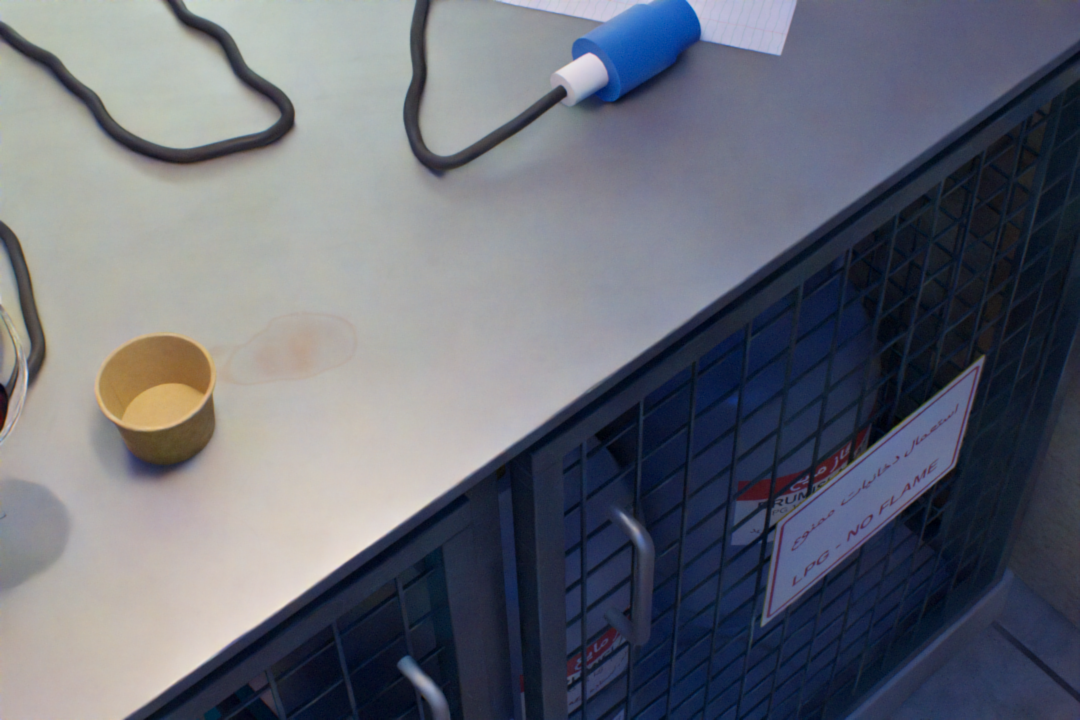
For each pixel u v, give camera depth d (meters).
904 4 1.322
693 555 1.959
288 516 1.071
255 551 1.057
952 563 2.132
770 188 1.213
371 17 1.331
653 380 1.172
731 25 1.311
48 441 1.110
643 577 1.260
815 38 1.302
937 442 1.624
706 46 1.299
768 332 1.799
